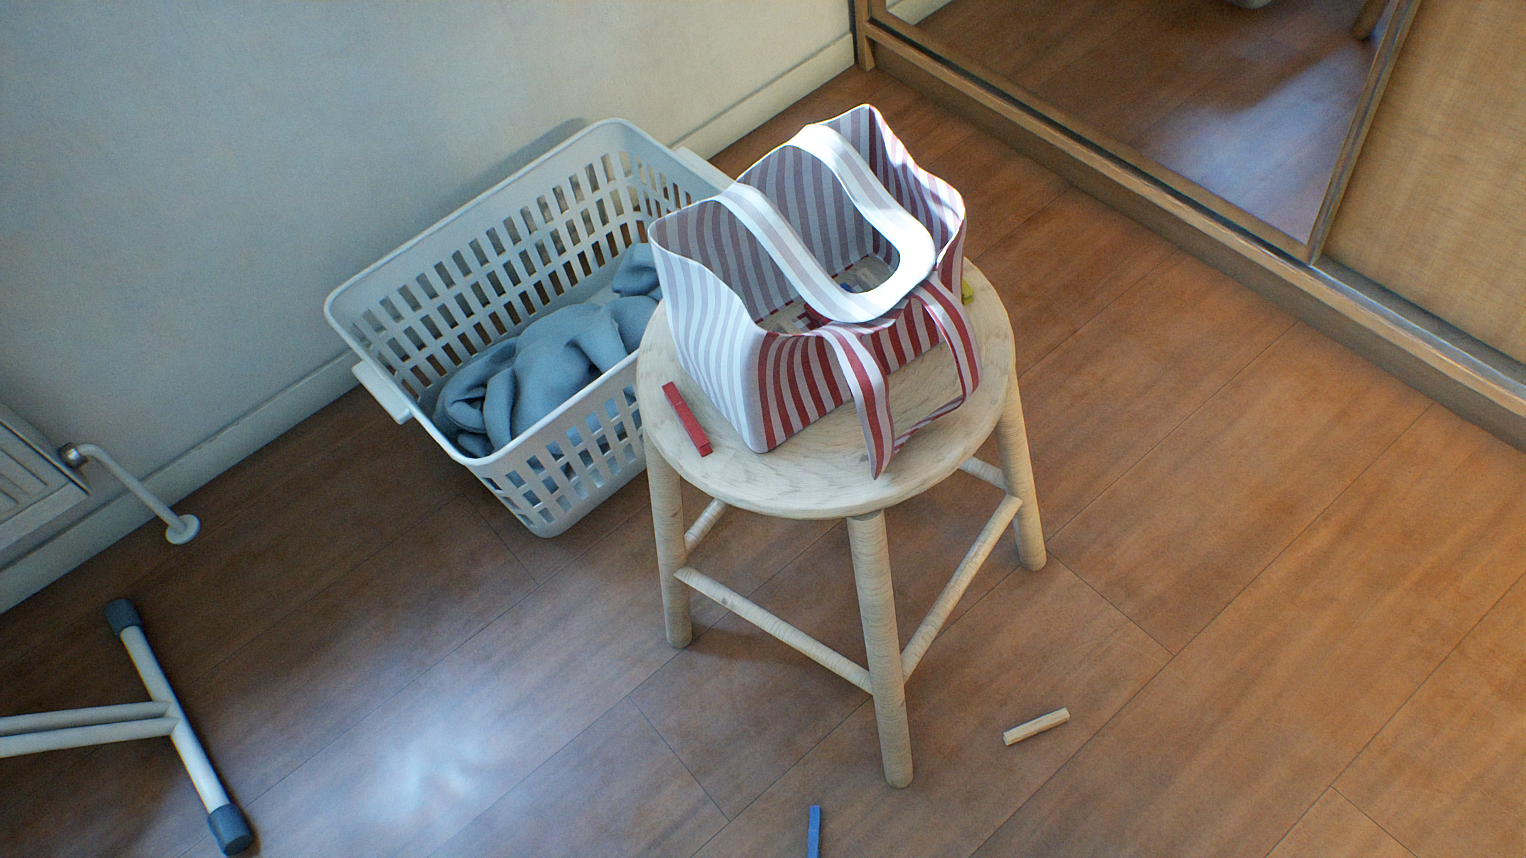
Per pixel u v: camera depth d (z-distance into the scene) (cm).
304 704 127.1
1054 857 107.6
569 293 155.9
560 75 147.3
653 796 115.9
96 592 139.8
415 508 141.3
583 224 151.7
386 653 129.7
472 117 142.3
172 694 127.8
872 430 74.4
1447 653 114.4
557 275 153.2
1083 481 131.5
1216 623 119.3
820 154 77.7
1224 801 108.7
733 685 121.9
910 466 81.9
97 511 139.9
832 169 77.5
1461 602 117.3
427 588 134.1
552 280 162.3
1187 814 108.4
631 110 158.7
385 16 126.8
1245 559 123.2
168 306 130.4
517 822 116.1
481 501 140.7
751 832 112.5
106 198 118.6
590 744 120.1
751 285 90.2
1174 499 128.7
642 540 134.3
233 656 132.0
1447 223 118.8
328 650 130.9
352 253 142.6
